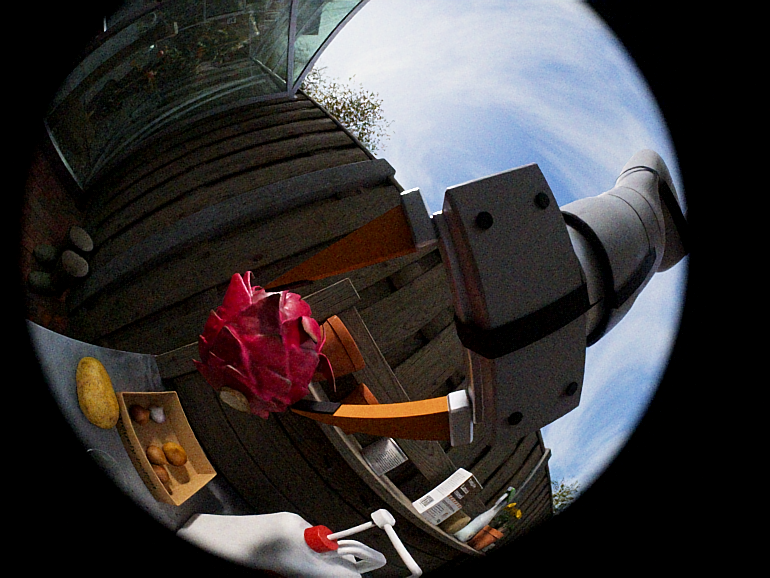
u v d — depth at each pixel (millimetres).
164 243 430
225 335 85
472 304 64
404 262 581
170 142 718
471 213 57
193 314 386
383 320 483
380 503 162
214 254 482
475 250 54
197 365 82
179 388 232
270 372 86
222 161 676
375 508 151
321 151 814
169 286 399
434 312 516
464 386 409
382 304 505
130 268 354
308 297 372
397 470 264
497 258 51
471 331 58
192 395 236
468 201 58
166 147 692
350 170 711
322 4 636
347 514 135
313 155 791
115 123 518
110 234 387
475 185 58
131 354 155
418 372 423
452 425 57
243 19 1152
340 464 228
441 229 78
